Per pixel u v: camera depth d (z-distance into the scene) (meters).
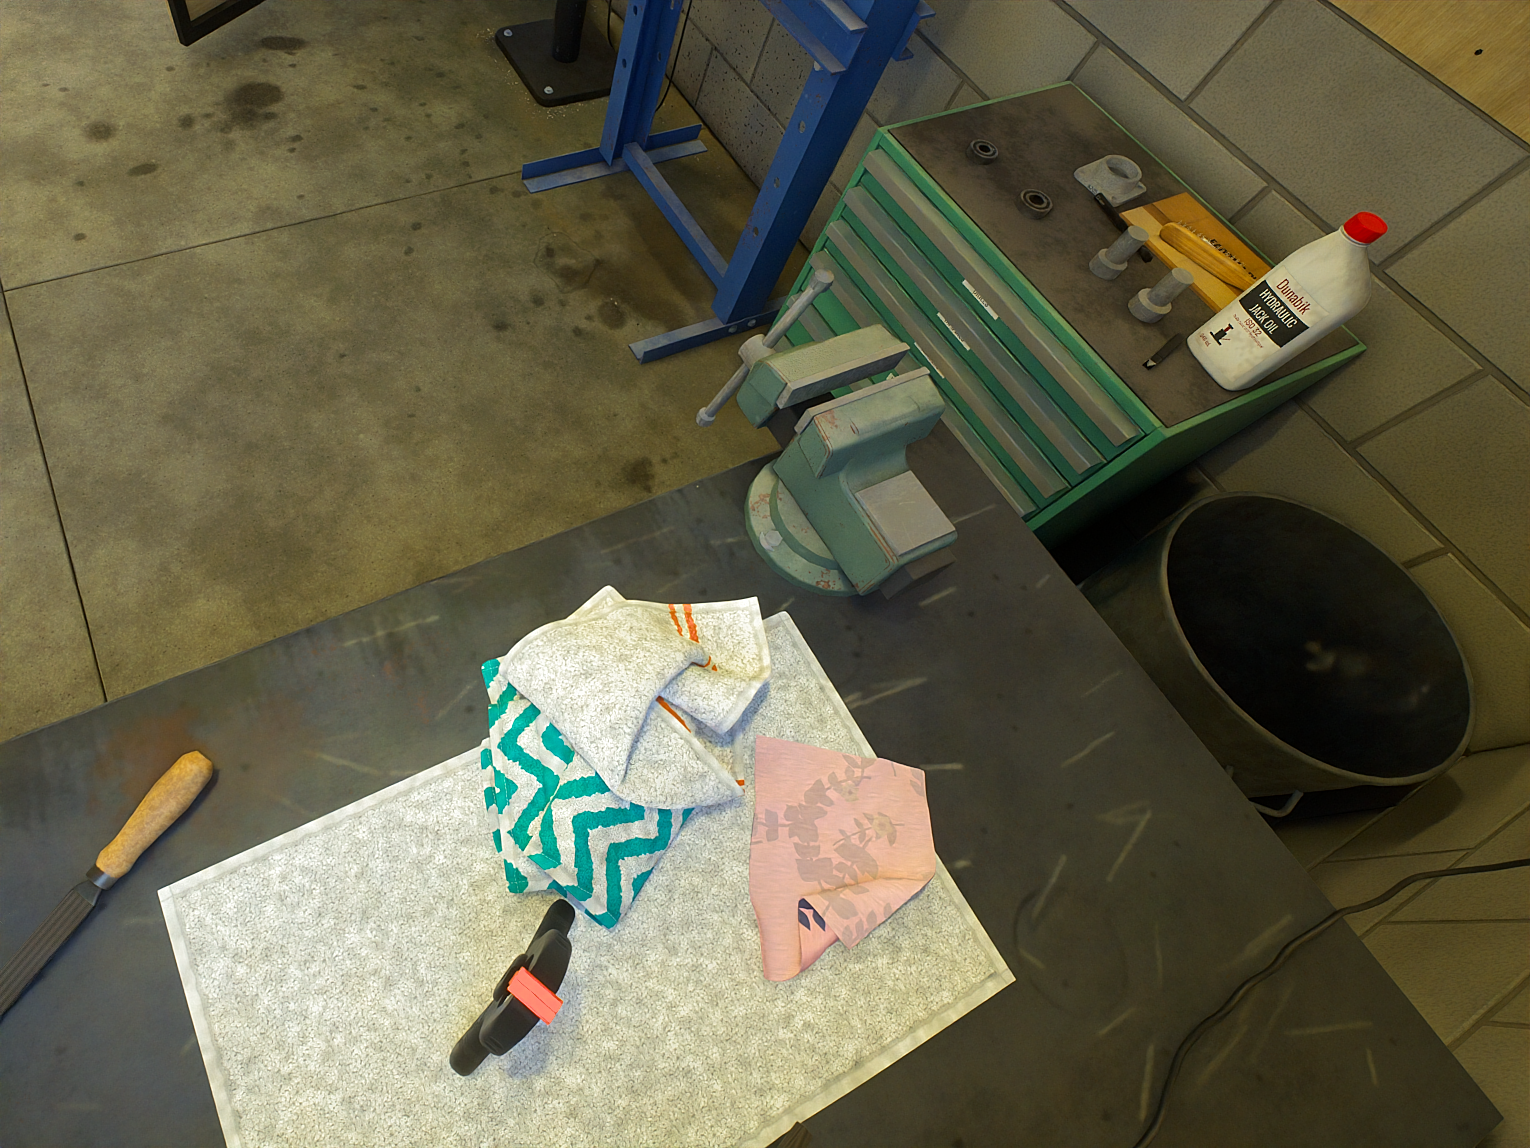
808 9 1.445
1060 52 1.477
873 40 1.404
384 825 0.598
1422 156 1.105
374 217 2.136
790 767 0.649
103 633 1.552
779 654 0.695
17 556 1.605
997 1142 0.550
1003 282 1.225
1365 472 1.283
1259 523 1.309
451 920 0.574
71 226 2.013
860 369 0.665
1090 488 1.211
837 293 1.514
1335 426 1.297
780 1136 0.539
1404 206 1.138
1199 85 1.307
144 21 2.410
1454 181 1.086
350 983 0.550
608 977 0.568
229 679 0.641
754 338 0.756
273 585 1.633
